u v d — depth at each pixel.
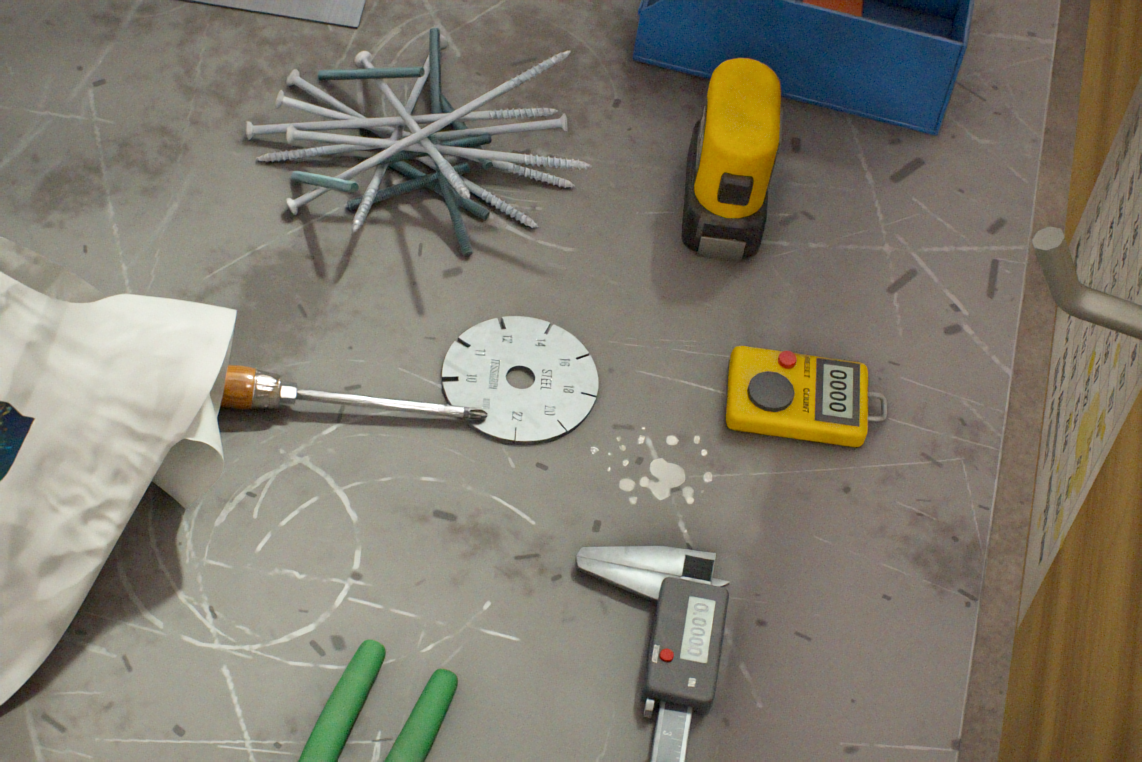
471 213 1.228
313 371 1.148
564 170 1.255
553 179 1.242
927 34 1.249
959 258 1.247
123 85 1.259
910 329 1.211
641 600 1.084
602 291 1.203
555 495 1.117
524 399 1.148
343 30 1.306
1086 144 0.987
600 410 1.153
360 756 1.015
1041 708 0.759
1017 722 0.798
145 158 1.227
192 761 1.004
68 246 1.182
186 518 1.084
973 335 1.213
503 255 1.211
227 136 1.243
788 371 1.162
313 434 1.124
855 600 1.098
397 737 1.015
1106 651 0.677
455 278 1.197
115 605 1.049
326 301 1.178
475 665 1.051
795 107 1.308
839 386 1.159
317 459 1.114
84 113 1.243
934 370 1.195
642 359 1.177
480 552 1.091
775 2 1.256
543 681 1.050
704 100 1.303
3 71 1.256
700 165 1.201
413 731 1.011
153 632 1.043
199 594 1.058
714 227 1.210
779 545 1.113
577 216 1.235
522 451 1.132
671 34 1.293
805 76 1.294
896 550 1.119
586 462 1.132
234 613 1.054
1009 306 1.229
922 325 1.214
